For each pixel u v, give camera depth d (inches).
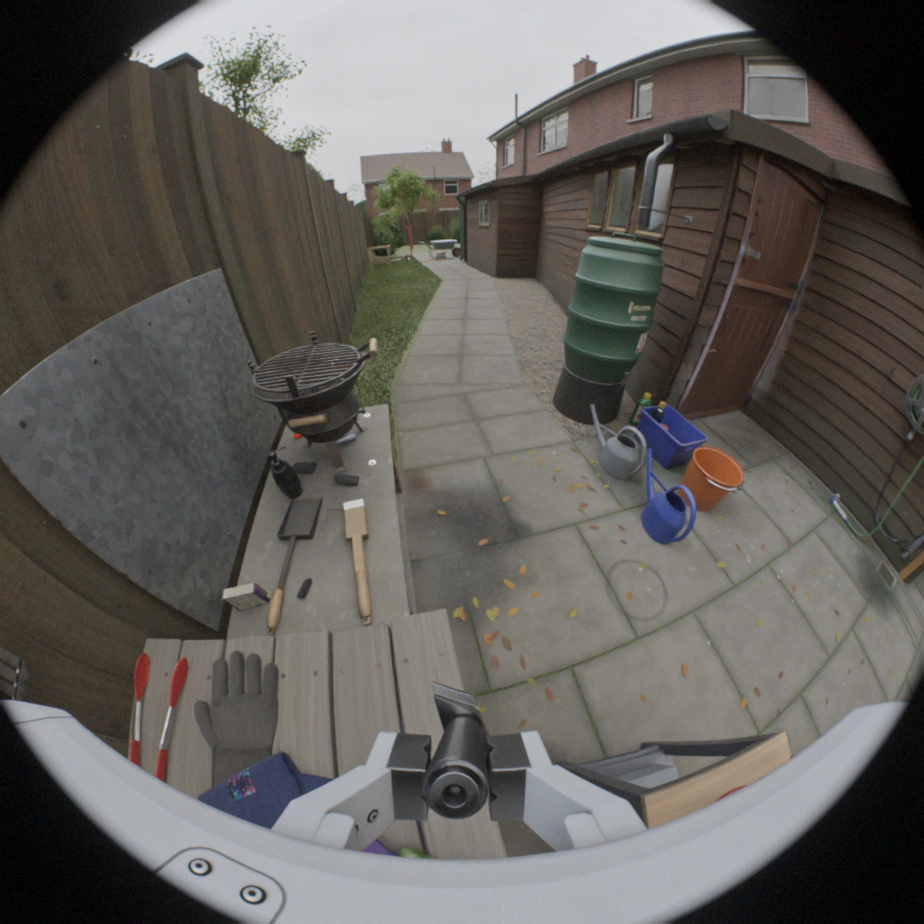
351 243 183.63
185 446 21.94
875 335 32.73
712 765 11.15
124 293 15.51
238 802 7.12
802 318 51.99
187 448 22.19
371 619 23.56
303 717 11.46
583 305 59.06
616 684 32.24
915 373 23.80
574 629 38.67
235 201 31.88
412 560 48.52
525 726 29.73
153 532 16.64
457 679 13.17
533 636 38.44
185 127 16.96
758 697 25.82
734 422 74.93
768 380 67.63
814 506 48.91
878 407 35.66
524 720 30.20
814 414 54.68
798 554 41.20
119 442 14.63
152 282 18.62
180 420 21.60
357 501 31.12
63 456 9.99
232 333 31.69
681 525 43.88
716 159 34.32
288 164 53.76
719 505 52.90
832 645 26.48
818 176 27.82
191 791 7.28
